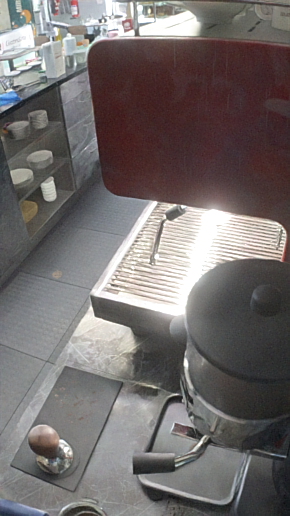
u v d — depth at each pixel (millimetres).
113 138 388
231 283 307
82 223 2594
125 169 407
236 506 391
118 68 337
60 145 2486
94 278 2162
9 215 2034
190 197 399
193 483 459
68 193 2685
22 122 2213
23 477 487
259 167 349
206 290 305
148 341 677
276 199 362
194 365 337
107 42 324
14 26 6667
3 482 479
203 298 298
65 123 2380
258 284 302
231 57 295
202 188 387
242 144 341
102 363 646
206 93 323
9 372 1692
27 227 2393
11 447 526
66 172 2612
